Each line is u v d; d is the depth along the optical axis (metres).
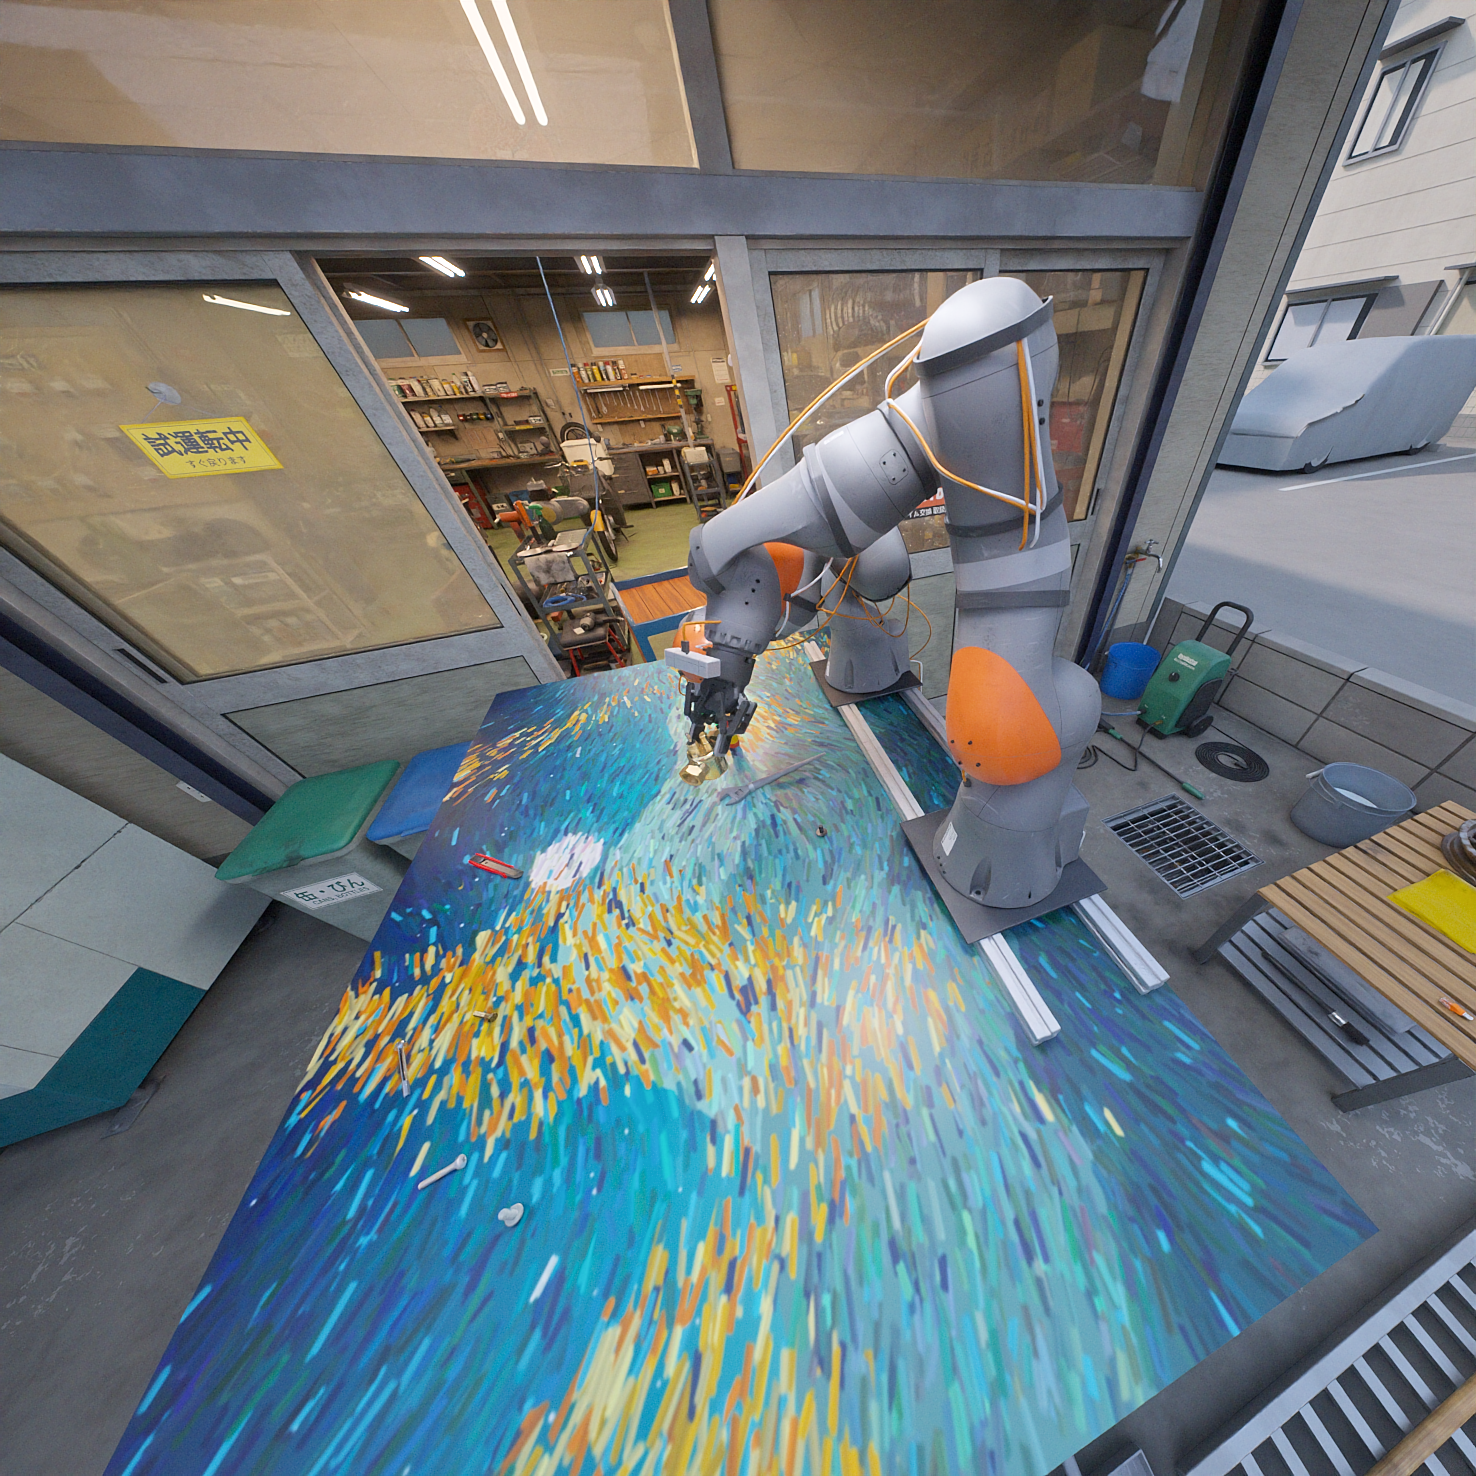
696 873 0.938
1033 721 0.547
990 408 0.403
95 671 1.209
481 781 1.201
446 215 0.967
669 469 6.910
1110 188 1.365
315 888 1.334
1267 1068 1.202
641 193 1.039
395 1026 0.740
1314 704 2.019
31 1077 1.097
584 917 0.874
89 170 0.809
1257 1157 0.565
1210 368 1.801
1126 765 2.112
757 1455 0.427
